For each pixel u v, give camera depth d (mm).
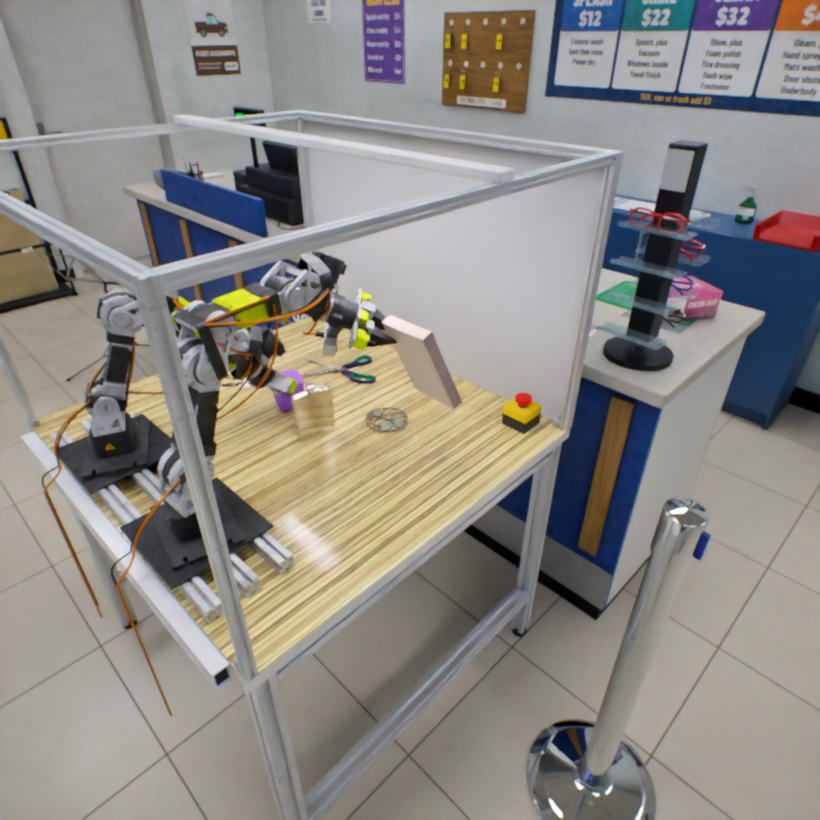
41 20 3864
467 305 1490
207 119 1343
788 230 2600
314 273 1016
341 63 4300
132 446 1255
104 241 4674
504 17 3251
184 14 4308
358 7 3984
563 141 3307
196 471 642
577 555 1779
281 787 1076
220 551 722
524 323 1385
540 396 1441
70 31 3995
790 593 1974
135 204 4731
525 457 1316
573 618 1890
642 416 1428
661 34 2752
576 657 1772
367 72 4151
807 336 2575
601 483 1589
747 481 2467
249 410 1481
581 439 1594
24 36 3834
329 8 4172
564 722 1587
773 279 2497
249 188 2586
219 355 927
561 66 3148
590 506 1650
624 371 1403
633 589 1988
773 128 2585
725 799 1443
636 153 3047
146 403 1509
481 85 3520
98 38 4123
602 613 1906
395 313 1702
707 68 2673
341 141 1068
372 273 1703
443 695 1670
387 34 3895
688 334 1575
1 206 775
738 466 2552
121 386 1178
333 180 1660
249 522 1090
